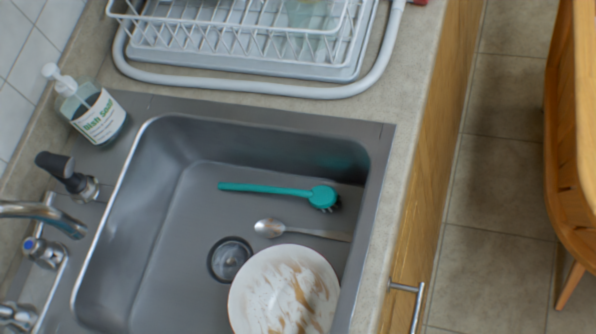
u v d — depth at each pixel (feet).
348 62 3.318
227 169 3.992
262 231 3.744
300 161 3.665
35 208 2.420
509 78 6.532
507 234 5.830
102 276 3.396
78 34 3.609
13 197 3.309
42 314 3.152
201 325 3.584
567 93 4.780
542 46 6.607
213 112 3.487
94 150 3.562
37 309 3.156
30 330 3.113
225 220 3.844
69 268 3.262
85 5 3.687
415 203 3.771
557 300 5.394
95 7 3.710
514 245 5.772
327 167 3.639
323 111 3.341
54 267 3.239
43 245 3.135
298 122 3.331
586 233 4.335
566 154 4.634
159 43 3.805
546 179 5.152
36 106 3.427
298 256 3.454
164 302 3.698
